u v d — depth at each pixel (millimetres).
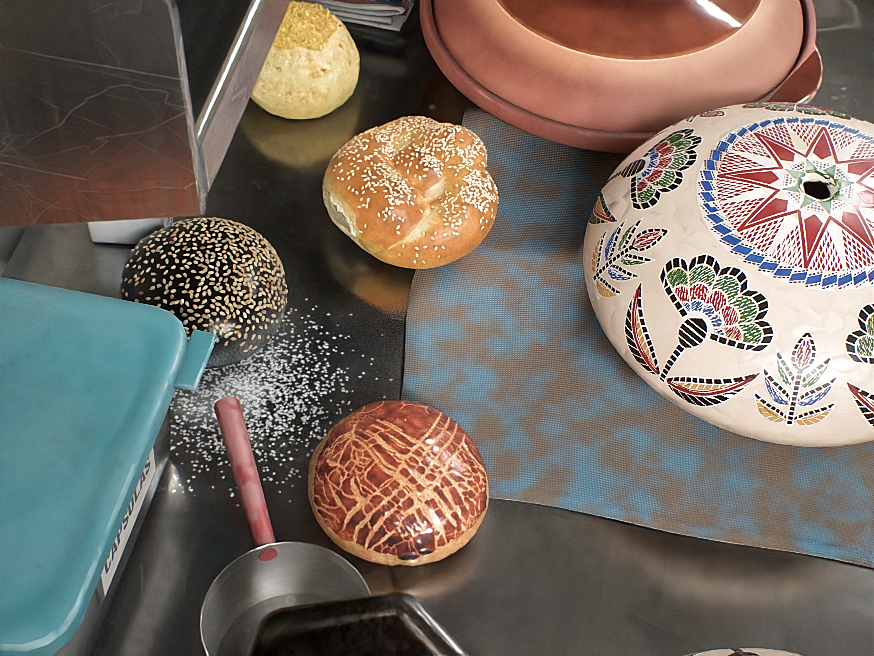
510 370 858
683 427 836
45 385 732
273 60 951
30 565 671
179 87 305
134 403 726
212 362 840
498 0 922
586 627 760
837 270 728
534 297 892
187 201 332
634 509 801
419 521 754
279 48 950
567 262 909
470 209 877
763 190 752
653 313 747
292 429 830
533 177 953
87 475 701
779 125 788
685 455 825
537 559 783
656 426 836
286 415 836
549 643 754
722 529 795
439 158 894
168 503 799
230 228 865
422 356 862
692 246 747
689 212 757
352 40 990
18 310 761
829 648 756
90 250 908
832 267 729
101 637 750
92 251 907
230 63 338
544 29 904
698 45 899
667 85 892
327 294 891
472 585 773
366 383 851
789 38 936
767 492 811
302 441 826
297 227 923
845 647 756
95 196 338
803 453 827
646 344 750
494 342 870
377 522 755
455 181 885
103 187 335
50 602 658
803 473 819
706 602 770
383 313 883
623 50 893
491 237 920
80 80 309
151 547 783
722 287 733
